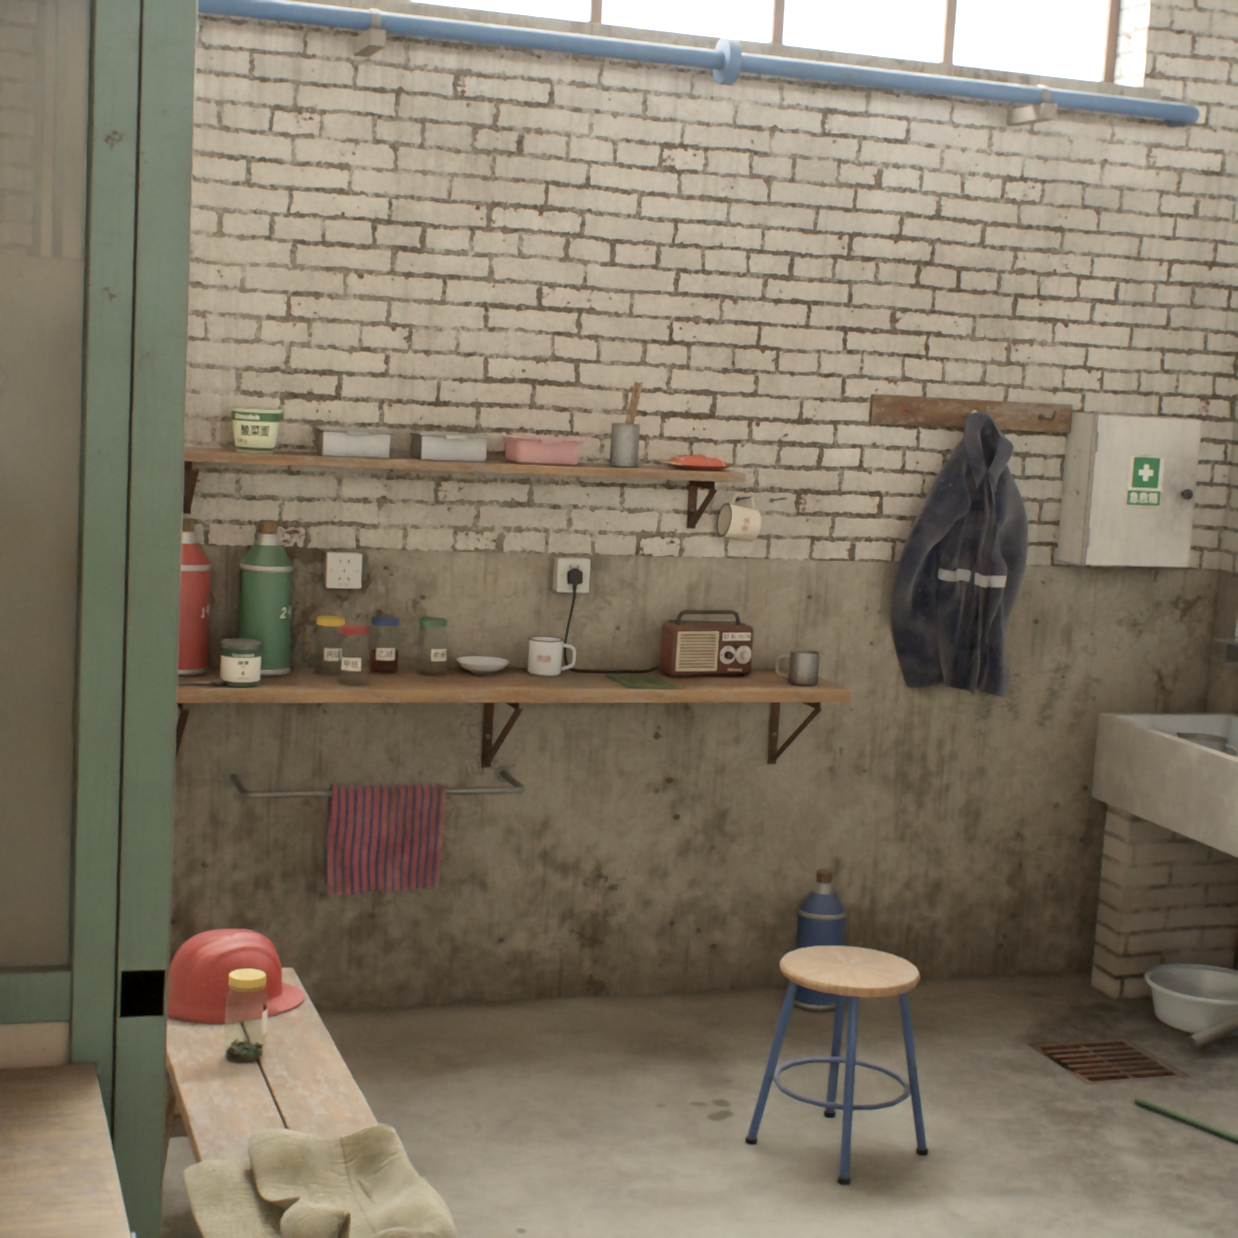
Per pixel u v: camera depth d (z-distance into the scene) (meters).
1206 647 5.887
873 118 5.320
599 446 5.199
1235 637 5.633
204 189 4.789
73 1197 1.922
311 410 4.944
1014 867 5.779
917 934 5.705
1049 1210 4.175
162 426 2.233
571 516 5.201
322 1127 3.261
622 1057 4.943
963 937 5.756
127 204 2.188
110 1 2.154
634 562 5.271
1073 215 5.552
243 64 4.778
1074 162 5.531
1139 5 5.586
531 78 5.007
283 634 4.846
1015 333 5.545
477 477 5.105
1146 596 5.796
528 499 5.157
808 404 5.373
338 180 4.888
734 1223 4.022
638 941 5.426
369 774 5.117
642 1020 5.229
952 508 5.420
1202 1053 5.227
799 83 5.239
